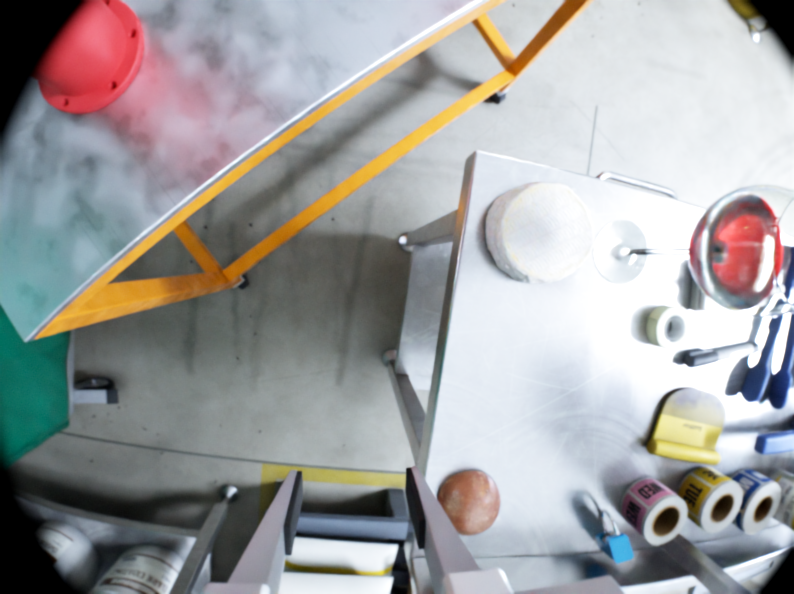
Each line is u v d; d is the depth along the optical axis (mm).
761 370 489
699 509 466
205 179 364
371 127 1205
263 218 1184
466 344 436
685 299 477
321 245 1220
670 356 483
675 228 464
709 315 487
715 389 502
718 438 504
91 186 346
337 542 1068
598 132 1325
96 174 345
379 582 951
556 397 462
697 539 532
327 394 1275
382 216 1240
